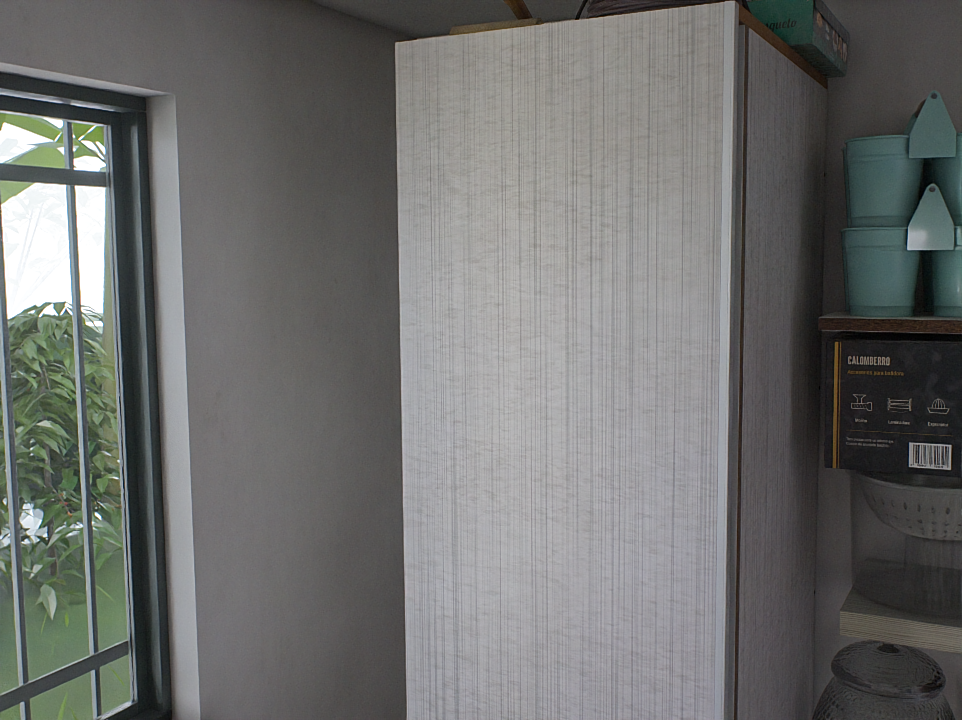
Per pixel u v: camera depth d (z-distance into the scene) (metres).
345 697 1.942
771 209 1.367
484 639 1.397
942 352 1.409
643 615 1.285
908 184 1.450
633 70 1.224
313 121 1.786
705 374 1.218
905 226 1.460
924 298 1.588
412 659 1.456
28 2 1.272
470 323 1.360
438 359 1.389
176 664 1.607
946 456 1.420
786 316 1.481
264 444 1.704
